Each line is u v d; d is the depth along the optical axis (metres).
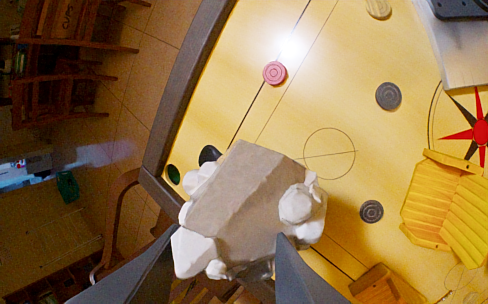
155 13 1.167
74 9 0.847
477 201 0.111
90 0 0.847
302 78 0.231
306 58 0.223
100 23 1.564
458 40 0.109
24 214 1.971
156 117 0.346
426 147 0.172
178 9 1.067
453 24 0.106
